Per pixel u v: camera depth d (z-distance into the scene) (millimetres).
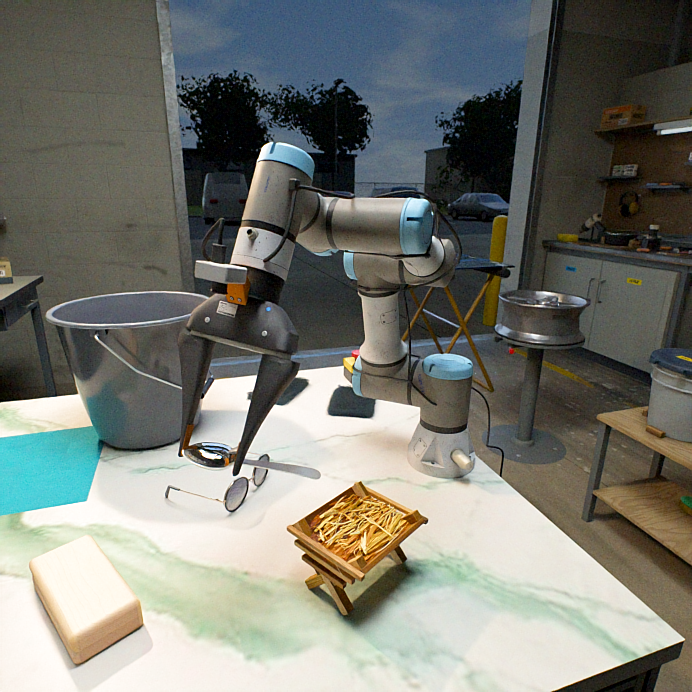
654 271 3178
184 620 571
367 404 1128
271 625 565
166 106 2912
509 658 527
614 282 3484
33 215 2923
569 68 3751
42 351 2435
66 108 2814
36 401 1166
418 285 751
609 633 559
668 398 1606
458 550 688
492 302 4770
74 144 2880
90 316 1020
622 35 3810
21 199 2879
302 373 1366
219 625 565
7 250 2934
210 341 527
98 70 2809
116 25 2772
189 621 570
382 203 542
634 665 531
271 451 949
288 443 981
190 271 3244
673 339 3137
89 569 594
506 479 2213
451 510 776
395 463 911
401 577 639
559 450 2460
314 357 3852
